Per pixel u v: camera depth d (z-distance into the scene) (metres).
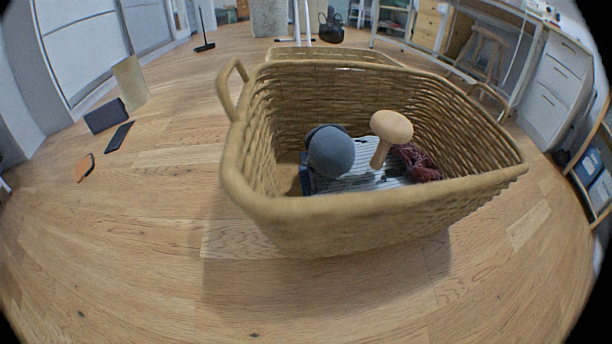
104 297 0.162
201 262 0.242
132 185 0.340
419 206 0.110
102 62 0.835
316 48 0.484
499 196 0.295
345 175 0.299
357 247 0.204
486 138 0.197
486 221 0.258
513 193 0.293
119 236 0.251
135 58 0.534
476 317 0.136
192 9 2.364
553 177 0.302
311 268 0.242
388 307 0.191
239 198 0.098
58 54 0.395
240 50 1.161
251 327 0.181
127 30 0.967
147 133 0.481
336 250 0.196
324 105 0.330
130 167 0.380
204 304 0.198
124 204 0.303
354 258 0.249
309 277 0.233
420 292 0.197
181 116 0.536
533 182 0.306
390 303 0.195
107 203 0.299
